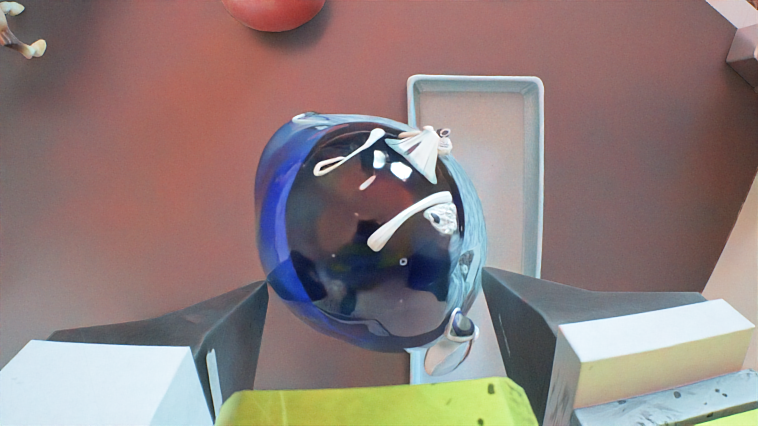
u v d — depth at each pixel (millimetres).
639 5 313
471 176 321
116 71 311
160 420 64
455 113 315
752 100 323
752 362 259
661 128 325
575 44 316
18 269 327
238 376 105
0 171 317
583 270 337
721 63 319
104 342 84
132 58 310
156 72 312
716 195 333
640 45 317
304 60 314
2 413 59
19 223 323
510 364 110
